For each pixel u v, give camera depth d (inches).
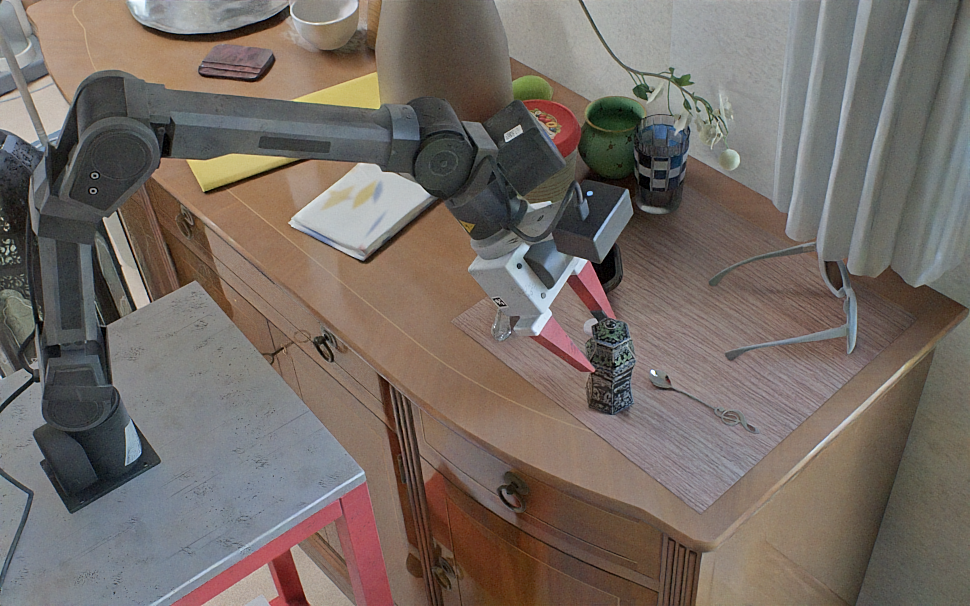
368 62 68.18
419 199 57.99
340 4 70.19
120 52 70.59
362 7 72.80
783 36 52.81
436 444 53.27
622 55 62.07
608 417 47.70
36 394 49.13
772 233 55.32
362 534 47.45
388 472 60.69
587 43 63.80
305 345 60.38
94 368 40.91
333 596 80.58
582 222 39.43
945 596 64.91
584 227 39.25
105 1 75.23
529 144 41.07
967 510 59.85
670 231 55.79
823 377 48.59
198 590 42.72
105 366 43.40
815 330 50.55
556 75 67.49
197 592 42.75
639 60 61.23
